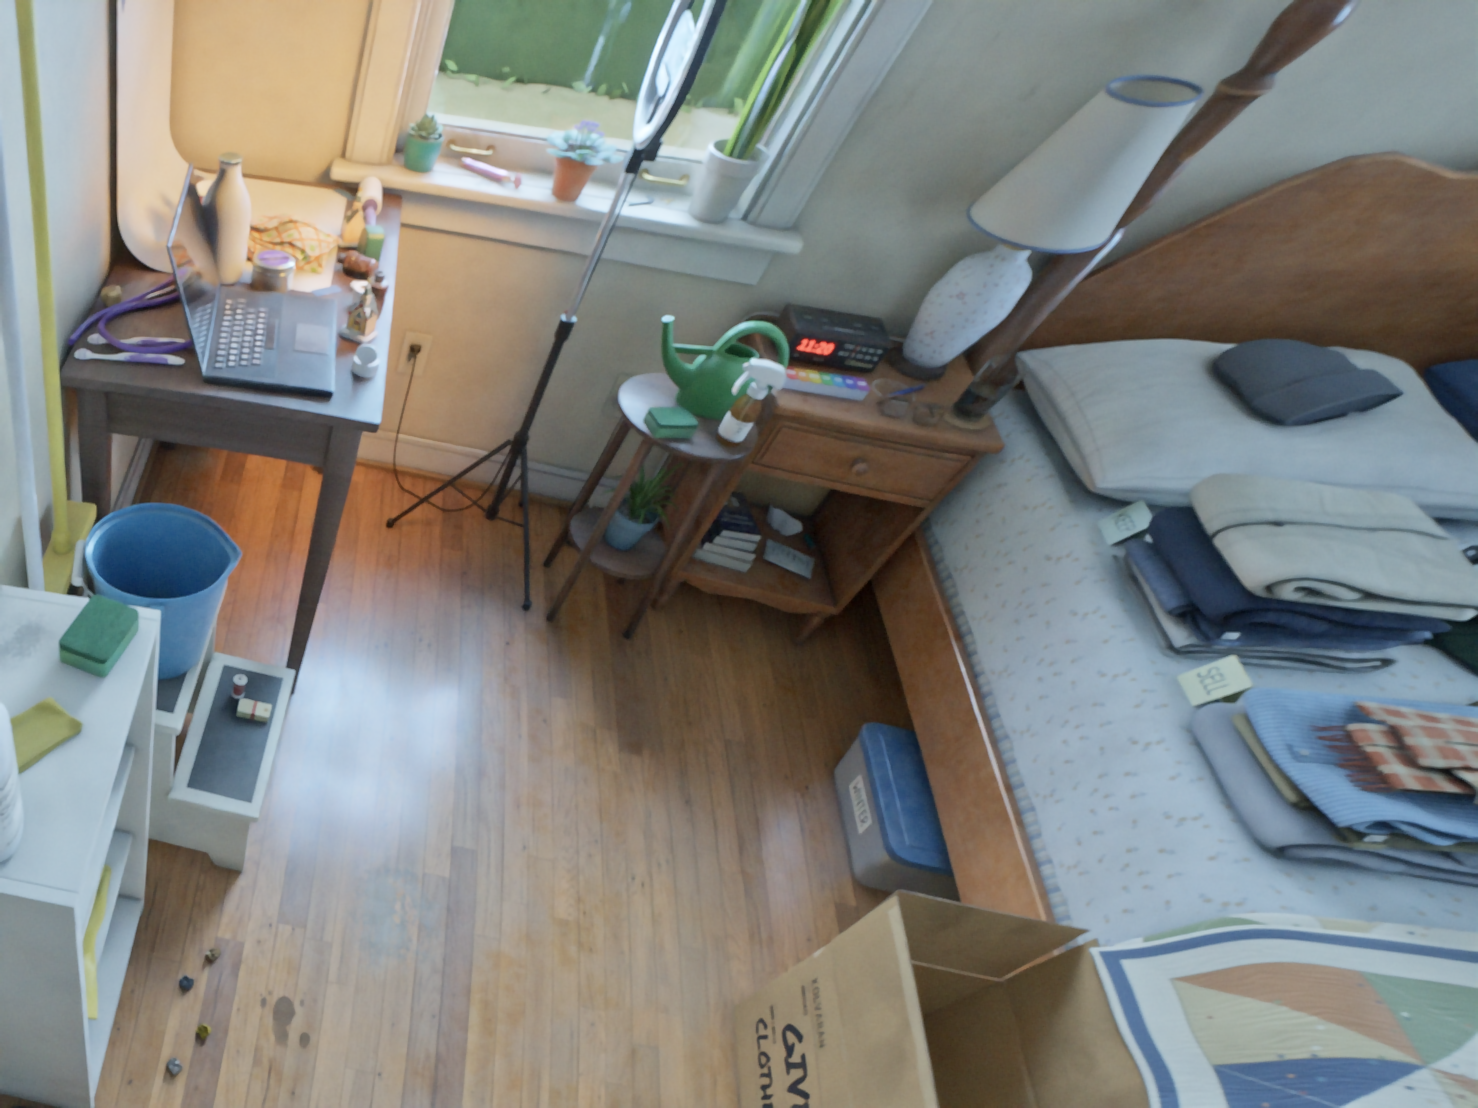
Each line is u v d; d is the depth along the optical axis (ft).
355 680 6.950
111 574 5.044
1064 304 5.574
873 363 5.707
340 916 6.003
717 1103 5.397
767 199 5.574
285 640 7.134
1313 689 4.498
